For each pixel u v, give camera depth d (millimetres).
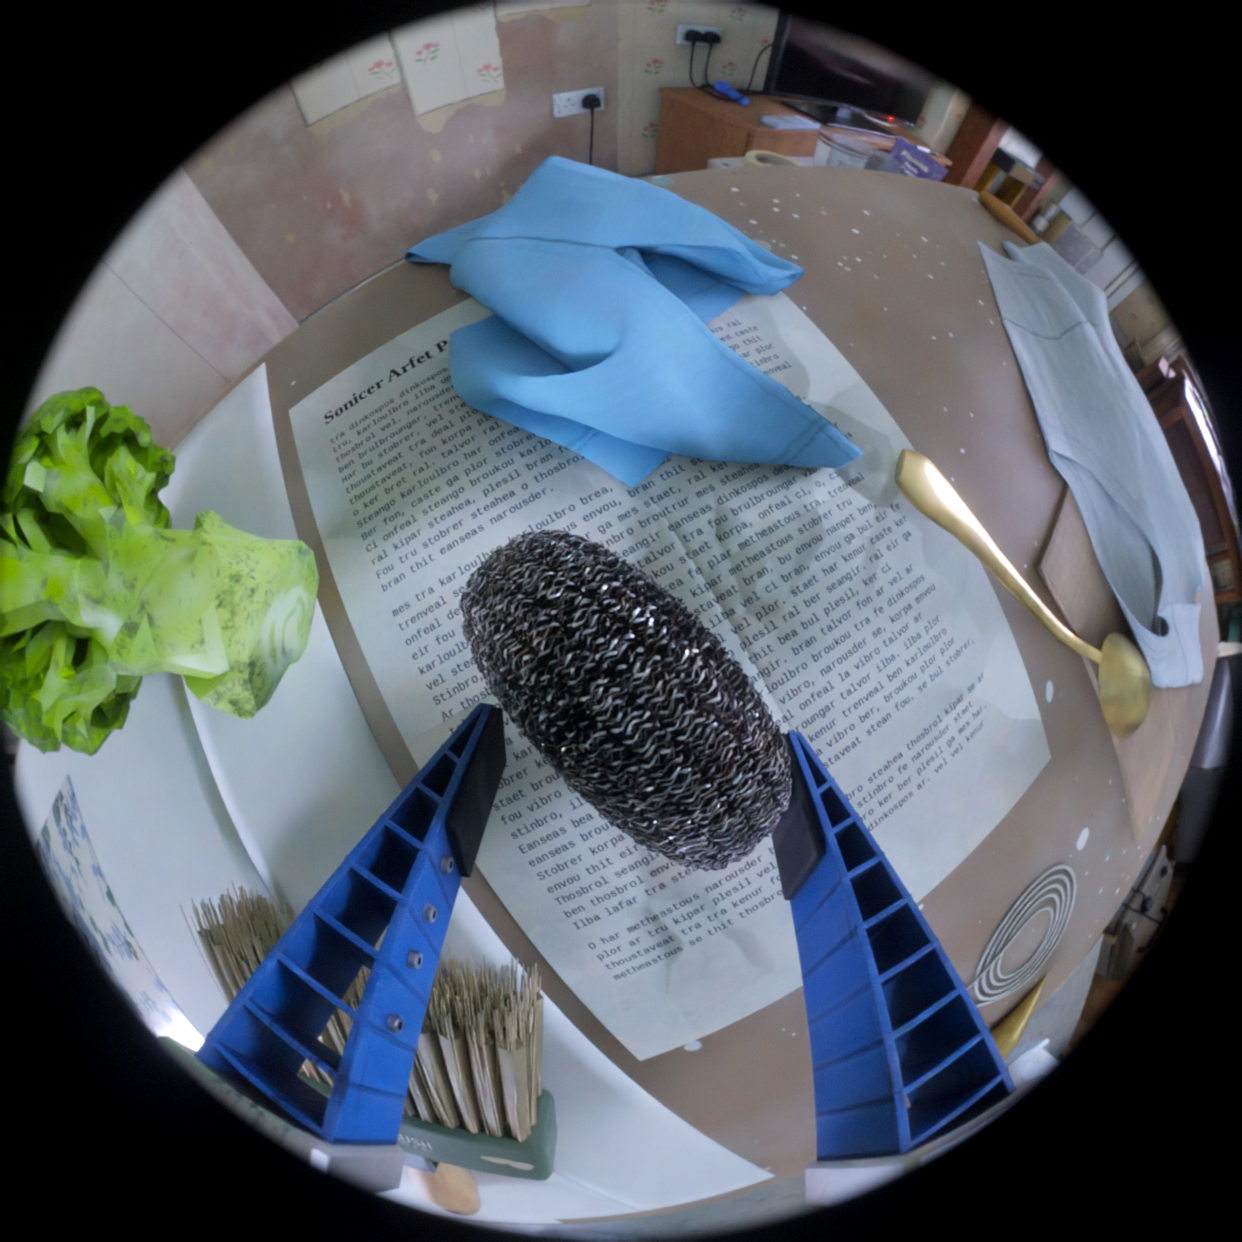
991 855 125
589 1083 112
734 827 63
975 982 113
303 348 155
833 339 155
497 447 146
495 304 138
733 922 124
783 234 166
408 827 68
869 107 522
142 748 127
